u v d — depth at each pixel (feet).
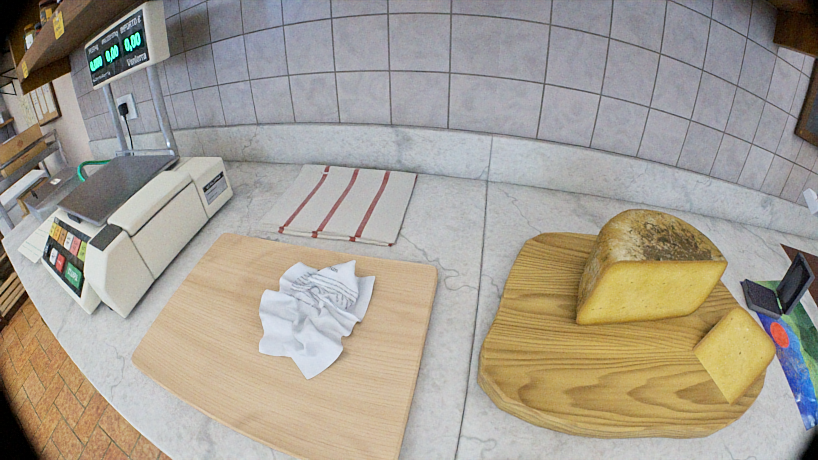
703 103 1.280
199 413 0.748
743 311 0.732
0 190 1.514
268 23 1.574
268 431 0.708
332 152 2.017
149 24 1.039
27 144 2.011
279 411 0.768
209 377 0.818
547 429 0.771
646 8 1.102
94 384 0.685
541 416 0.736
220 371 0.845
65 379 2.540
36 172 3.304
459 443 0.768
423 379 0.945
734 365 0.650
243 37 1.645
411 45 1.561
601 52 1.340
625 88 1.414
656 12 1.092
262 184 1.923
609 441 0.694
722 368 0.679
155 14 1.048
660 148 1.545
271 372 0.874
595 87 1.466
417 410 0.856
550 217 1.634
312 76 1.764
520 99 1.622
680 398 0.669
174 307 1.032
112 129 2.387
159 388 0.779
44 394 2.097
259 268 1.249
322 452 0.680
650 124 1.484
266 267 1.256
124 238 0.974
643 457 0.614
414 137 1.848
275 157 2.129
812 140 0.960
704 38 1.055
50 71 1.621
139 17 0.994
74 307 0.956
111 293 0.889
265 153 2.125
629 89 1.409
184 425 0.696
